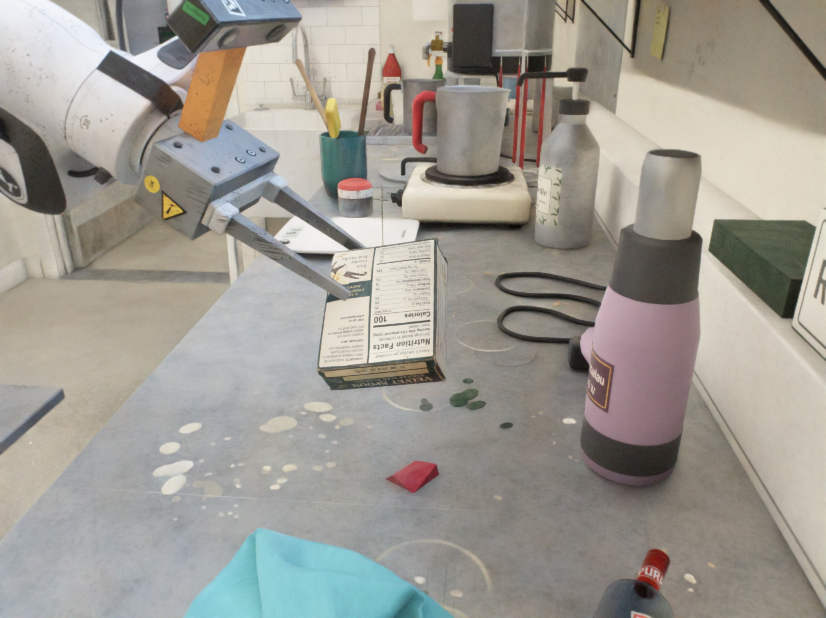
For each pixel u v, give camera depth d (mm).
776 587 406
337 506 477
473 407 596
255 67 2864
